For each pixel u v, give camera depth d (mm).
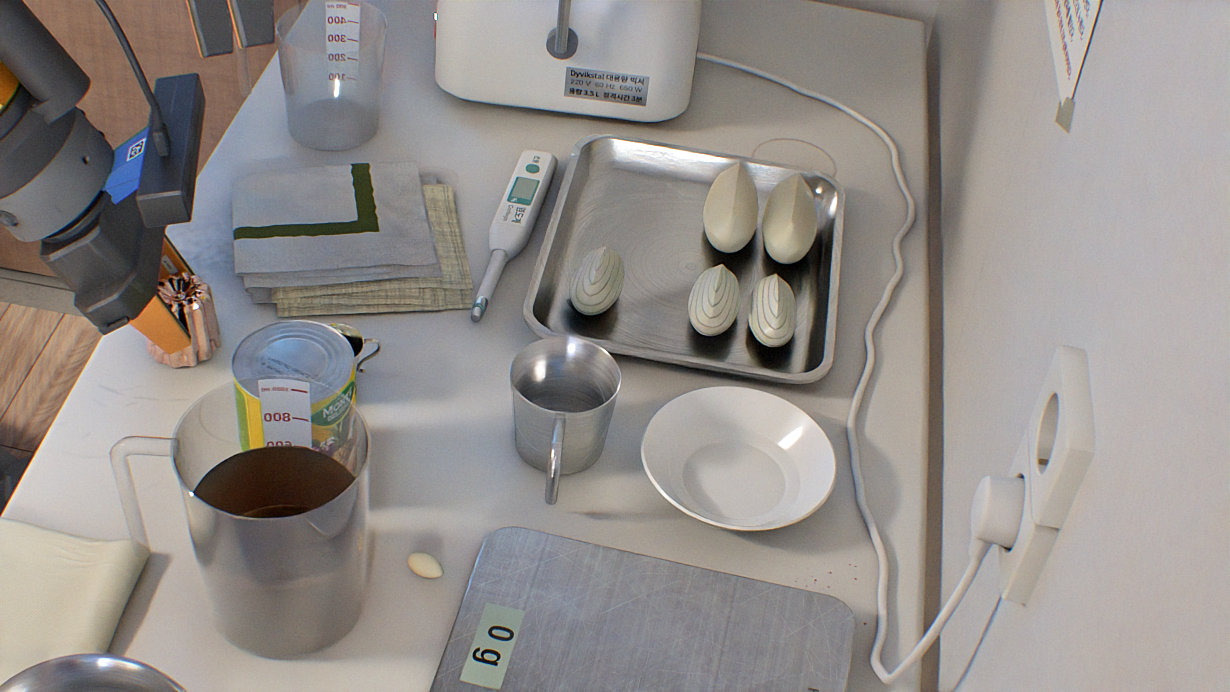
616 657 898
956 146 1274
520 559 947
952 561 975
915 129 1372
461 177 1258
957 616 923
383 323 1122
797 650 912
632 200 1253
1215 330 534
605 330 1135
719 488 1022
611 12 1251
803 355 1132
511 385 1000
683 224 1235
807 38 1472
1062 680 656
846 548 1001
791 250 1184
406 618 930
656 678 890
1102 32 787
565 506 1008
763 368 1089
